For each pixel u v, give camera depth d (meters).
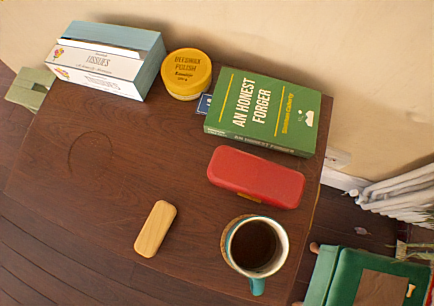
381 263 0.683
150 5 0.427
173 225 0.414
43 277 0.969
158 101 0.477
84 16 0.498
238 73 0.458
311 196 0.426
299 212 0.419
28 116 1.202
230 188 0.393
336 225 1.044
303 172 0.438
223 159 0.391
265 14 0.377
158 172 0.439
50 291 0.952
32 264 0.984
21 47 0.722
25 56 0.791
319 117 0.468
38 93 0.763
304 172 0.438
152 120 0.466
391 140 0.592
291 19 0.369
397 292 0.643
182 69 0.445
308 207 0.421
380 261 0.685
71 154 0.448
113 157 0.447
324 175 0.983
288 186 0.379
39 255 0.998
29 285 0.953
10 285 0.945
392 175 0.795
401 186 0.724
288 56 0.458
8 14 0.528
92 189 0.430
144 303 0.955
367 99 0.484
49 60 0.429
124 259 1.007
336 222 1.047
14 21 0.561
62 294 0.951
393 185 0.769
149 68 0.451
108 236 0.407
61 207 0.420
